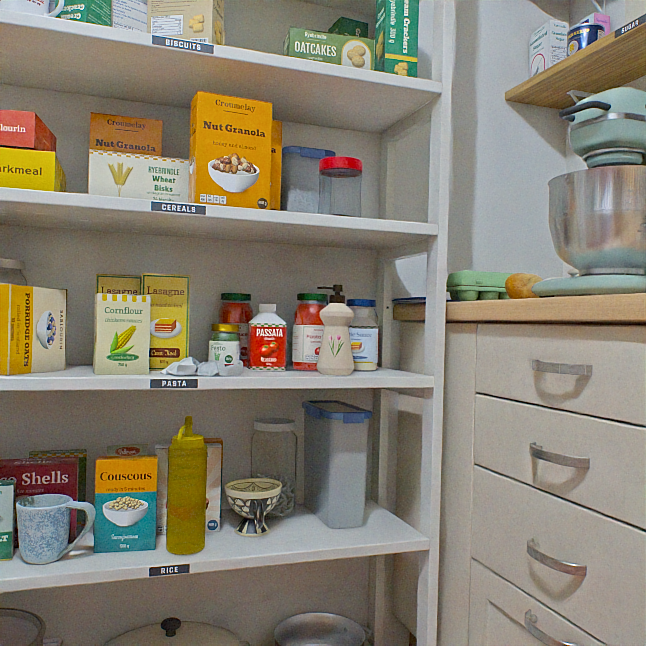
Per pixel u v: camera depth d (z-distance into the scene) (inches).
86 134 51.96
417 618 50.98
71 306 51.73
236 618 56.44
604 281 39.04
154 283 47.52
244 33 56.11
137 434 53.52
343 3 57.73
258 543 47.30
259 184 45.62
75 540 42.42
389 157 58.80
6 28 40.08
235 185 44.89
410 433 58.62
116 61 44.83
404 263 61.41
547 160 66.67
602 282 39.10
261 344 49.78
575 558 37.91
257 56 44.50
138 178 45.90
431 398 49.72
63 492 45.92
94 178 45.05
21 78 48.49
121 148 49.62
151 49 42.69
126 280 50.01
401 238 51.63
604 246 40.28
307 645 57.91
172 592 54.60
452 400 51.72
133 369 43.86
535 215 66.25
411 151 61.53
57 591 51.61
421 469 51.01
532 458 41.94
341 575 59.64
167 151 54.07
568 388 38.86
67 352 51.67
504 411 44.99
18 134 40.81
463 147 63.39
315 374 48.29
